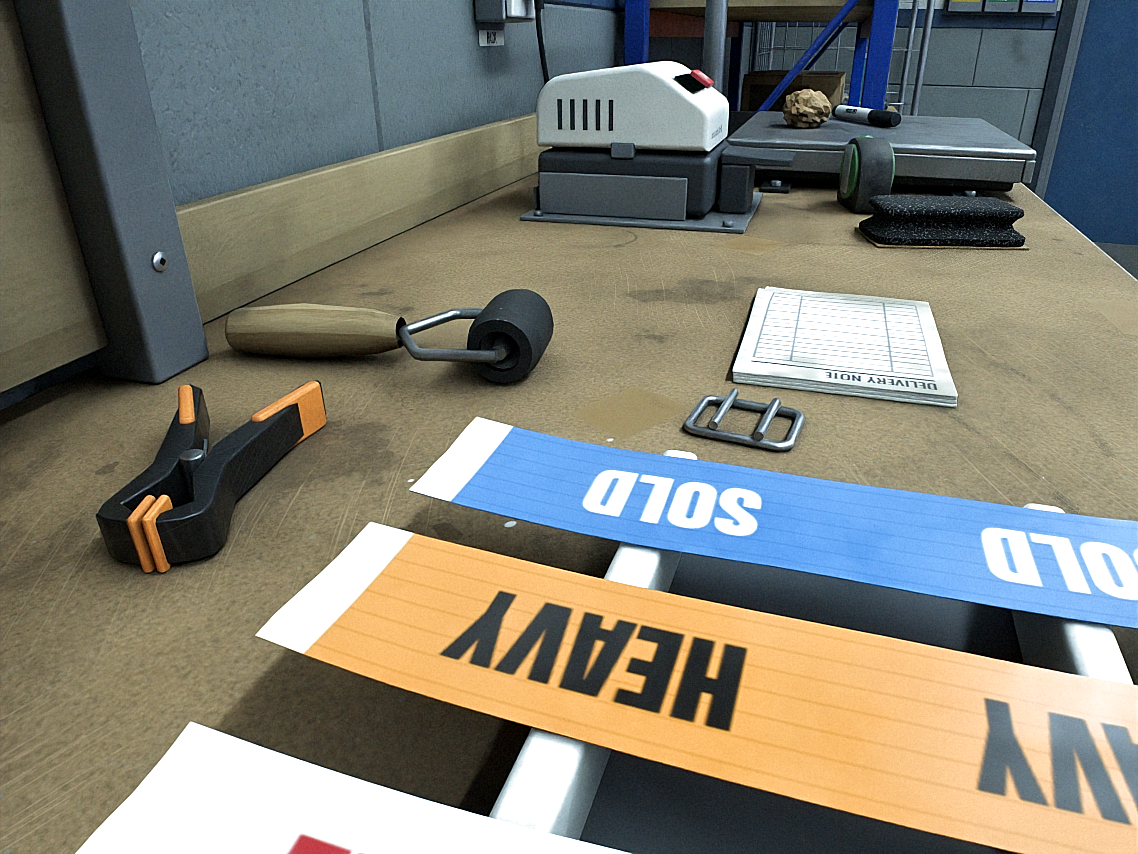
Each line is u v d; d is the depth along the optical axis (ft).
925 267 1.845
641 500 0.722
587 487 0.742
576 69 3.764
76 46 1.029
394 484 0.973
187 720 0.634
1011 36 9.638
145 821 0.415
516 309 1.211
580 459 0.787
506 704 0.501
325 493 0.955
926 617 0.708
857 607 0.723
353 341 1.292
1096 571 0.614
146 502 0.807
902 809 0.426
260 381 1.272
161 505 0.805
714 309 1.572
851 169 2.391
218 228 1.529
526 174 3.074
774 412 1.090
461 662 0.535
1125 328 1.454
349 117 2.049
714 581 0.762
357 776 0.585
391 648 0.545
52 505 0.935
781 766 0.455
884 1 3.790
